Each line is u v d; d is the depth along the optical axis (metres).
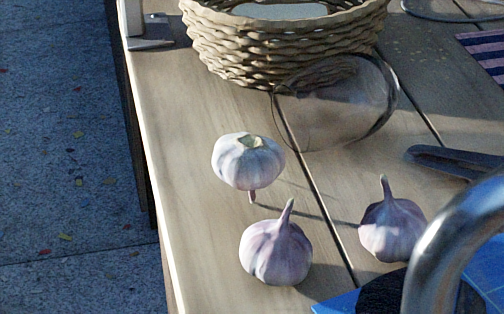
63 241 2.059
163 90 0.902
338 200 0.750
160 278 1.952
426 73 0.920
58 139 2.407
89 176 2.266
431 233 0.242
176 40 0.990
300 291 0.662
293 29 0.826
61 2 3.121
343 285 0.666
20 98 2.589
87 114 2.507
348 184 0.768
